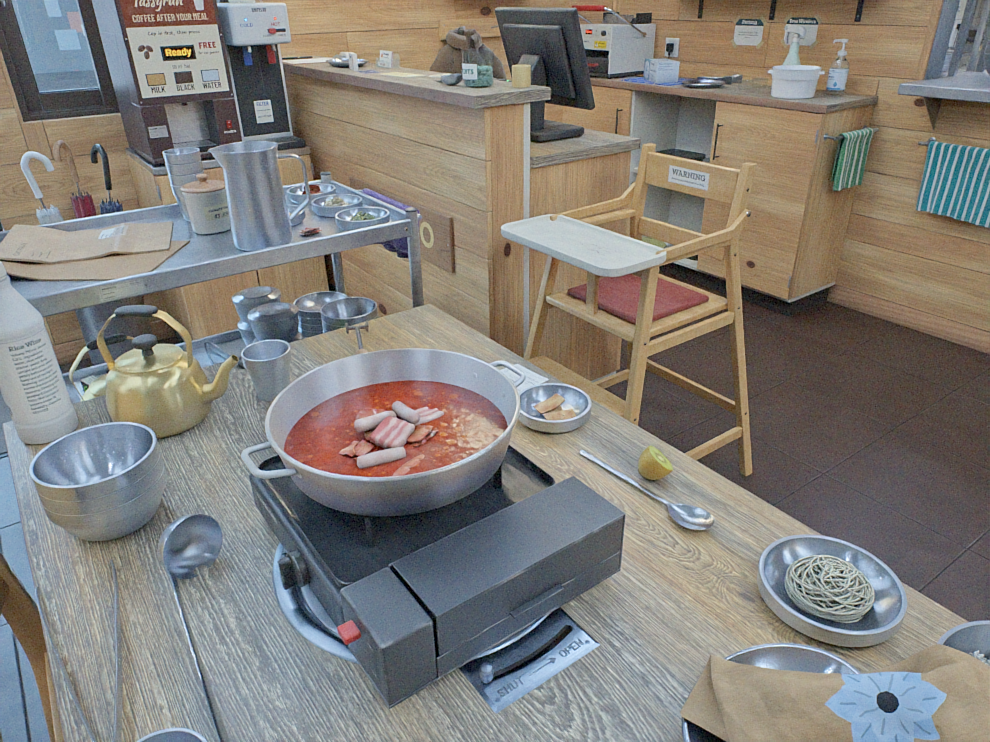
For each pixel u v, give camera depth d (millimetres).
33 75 2464
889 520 1905
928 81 2590
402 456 738
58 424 999
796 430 2297
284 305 1610
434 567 647
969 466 2111
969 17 2614
